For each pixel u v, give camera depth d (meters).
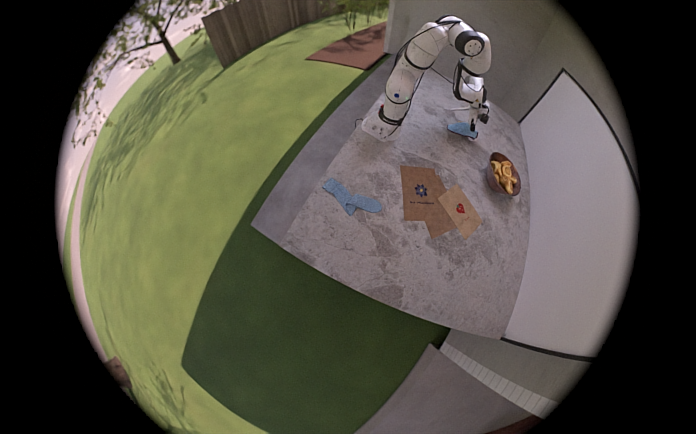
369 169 0.827
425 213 0.752
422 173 0.823
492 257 0.673
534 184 0.768
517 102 1.299
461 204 0.769
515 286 0.605
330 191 0.776
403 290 0.642
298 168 1.646
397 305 0.621
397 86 0.531
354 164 0.836
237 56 3.276
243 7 2.112
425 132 0.922
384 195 0.783
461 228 0.727
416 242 0.710
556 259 0.415
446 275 0.657
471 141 0.920
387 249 0.702
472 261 0.672
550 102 0.577
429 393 0.890
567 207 0.424
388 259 0.687
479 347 0.721
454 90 0.656
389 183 0.803
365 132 0.908
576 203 0.358
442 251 0.694
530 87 0.985
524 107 1.144
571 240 0.347
